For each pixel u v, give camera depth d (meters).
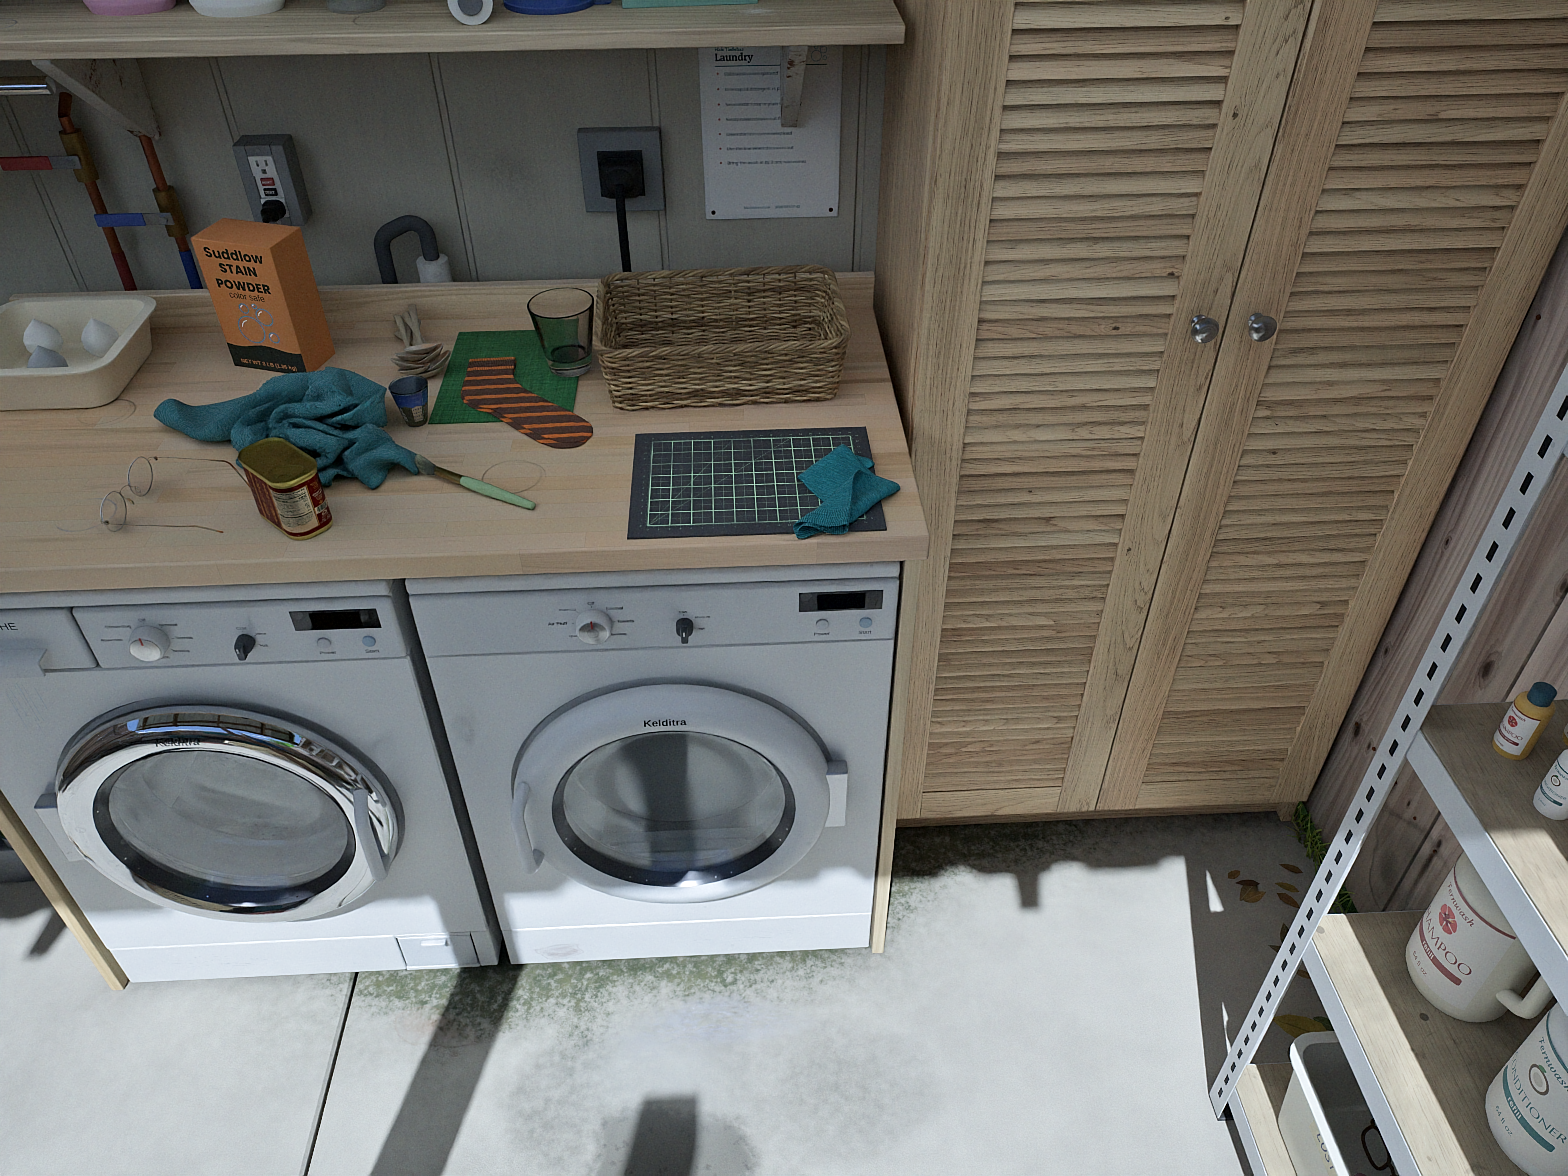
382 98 1.655
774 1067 1.799
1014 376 1.504
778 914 1.863
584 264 1.831
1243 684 1.891
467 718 1.538
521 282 1.730
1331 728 1.968
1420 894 1.791
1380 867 1.899
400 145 1.699
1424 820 1.771
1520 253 1.418
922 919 2.002
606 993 1.897
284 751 1.497
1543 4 1.239
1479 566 1.074
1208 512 1.653
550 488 1.407
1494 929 1.240
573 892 1.797
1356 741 1.961
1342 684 1.899
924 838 2.134
